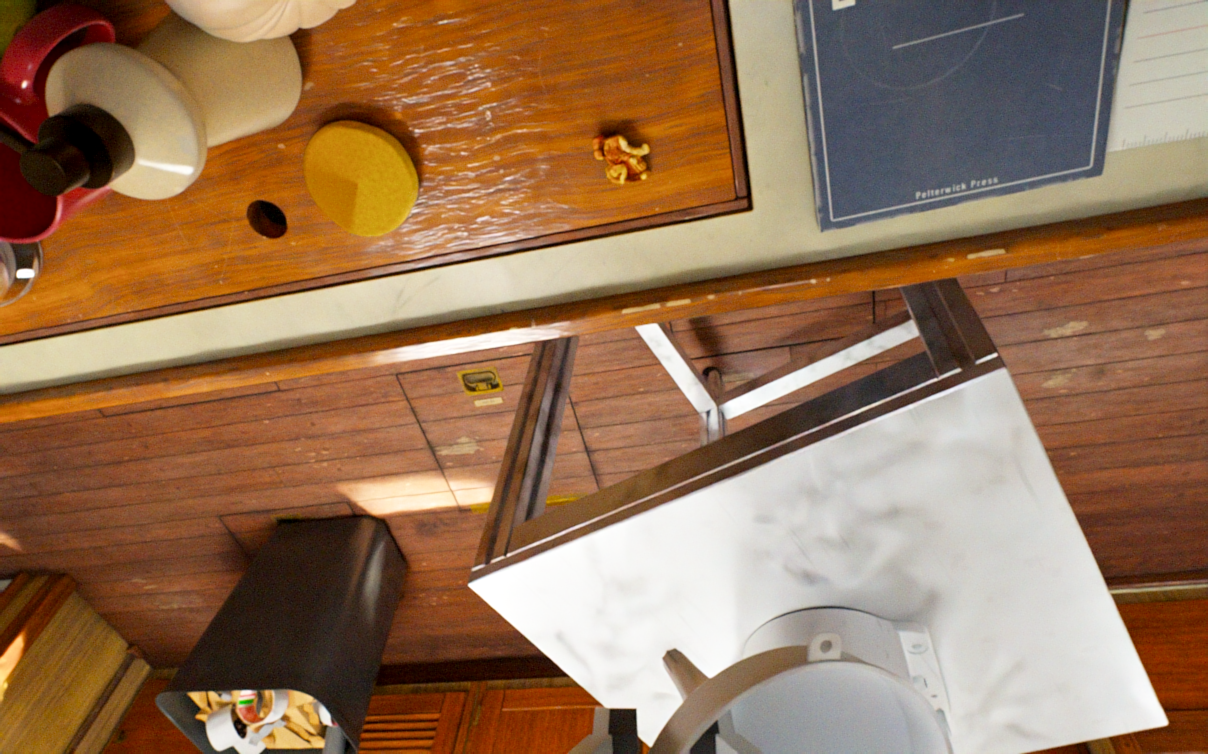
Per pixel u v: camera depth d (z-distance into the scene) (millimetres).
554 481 1770
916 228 457
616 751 248
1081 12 366
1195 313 1353
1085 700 692
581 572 654
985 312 1393
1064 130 399
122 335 570
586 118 436
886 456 541
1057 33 372
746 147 438
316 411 1712
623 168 442
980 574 605
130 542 2079
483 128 446
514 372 1587
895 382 540
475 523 1887
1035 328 1403
